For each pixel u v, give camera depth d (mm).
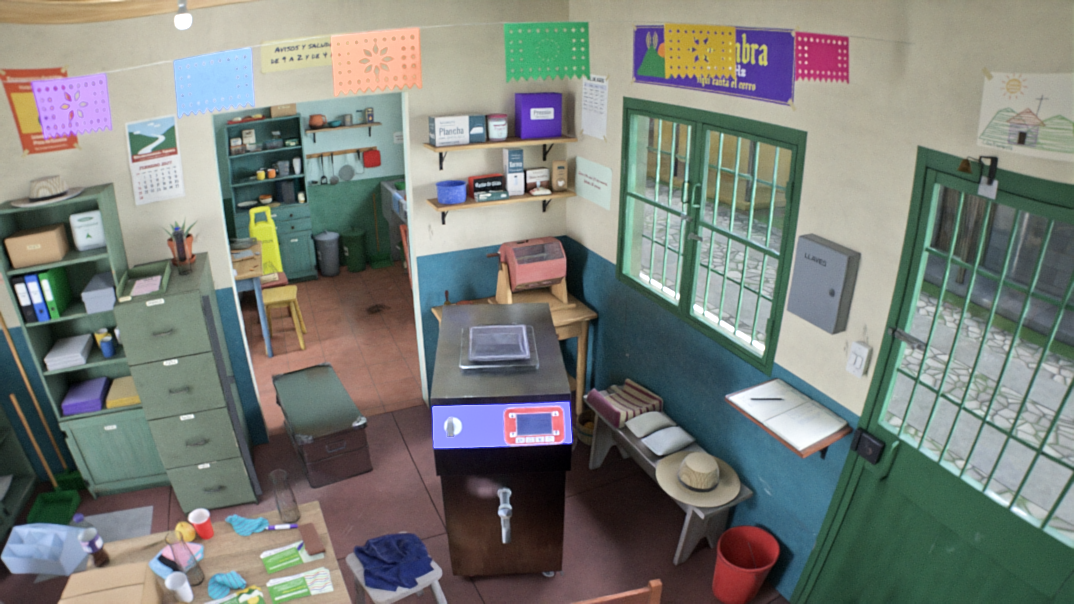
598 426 3297
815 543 2230
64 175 2453
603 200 3426
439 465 2133
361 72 1255
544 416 2153
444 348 2463
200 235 2932
